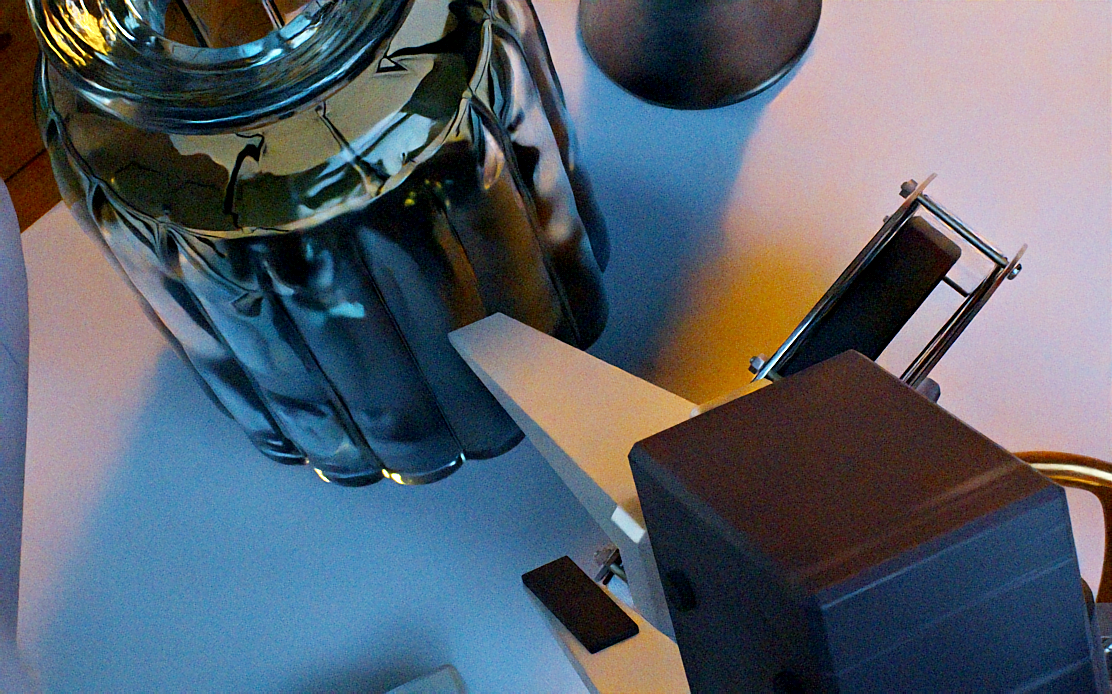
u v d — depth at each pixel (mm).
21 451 310
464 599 583
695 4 593
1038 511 319
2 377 301
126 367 619
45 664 592
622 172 619
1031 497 320
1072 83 610
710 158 617
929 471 330
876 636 316
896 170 608
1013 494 321
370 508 595
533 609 579
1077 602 327
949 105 613
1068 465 542
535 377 445
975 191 603
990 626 323
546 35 637
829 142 614
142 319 623
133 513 603
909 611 317
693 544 343
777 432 348
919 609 317
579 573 496
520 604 580
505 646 577
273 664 583
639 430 412
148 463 608
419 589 585
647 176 618
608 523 401
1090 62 612
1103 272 590
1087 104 607
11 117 1555
